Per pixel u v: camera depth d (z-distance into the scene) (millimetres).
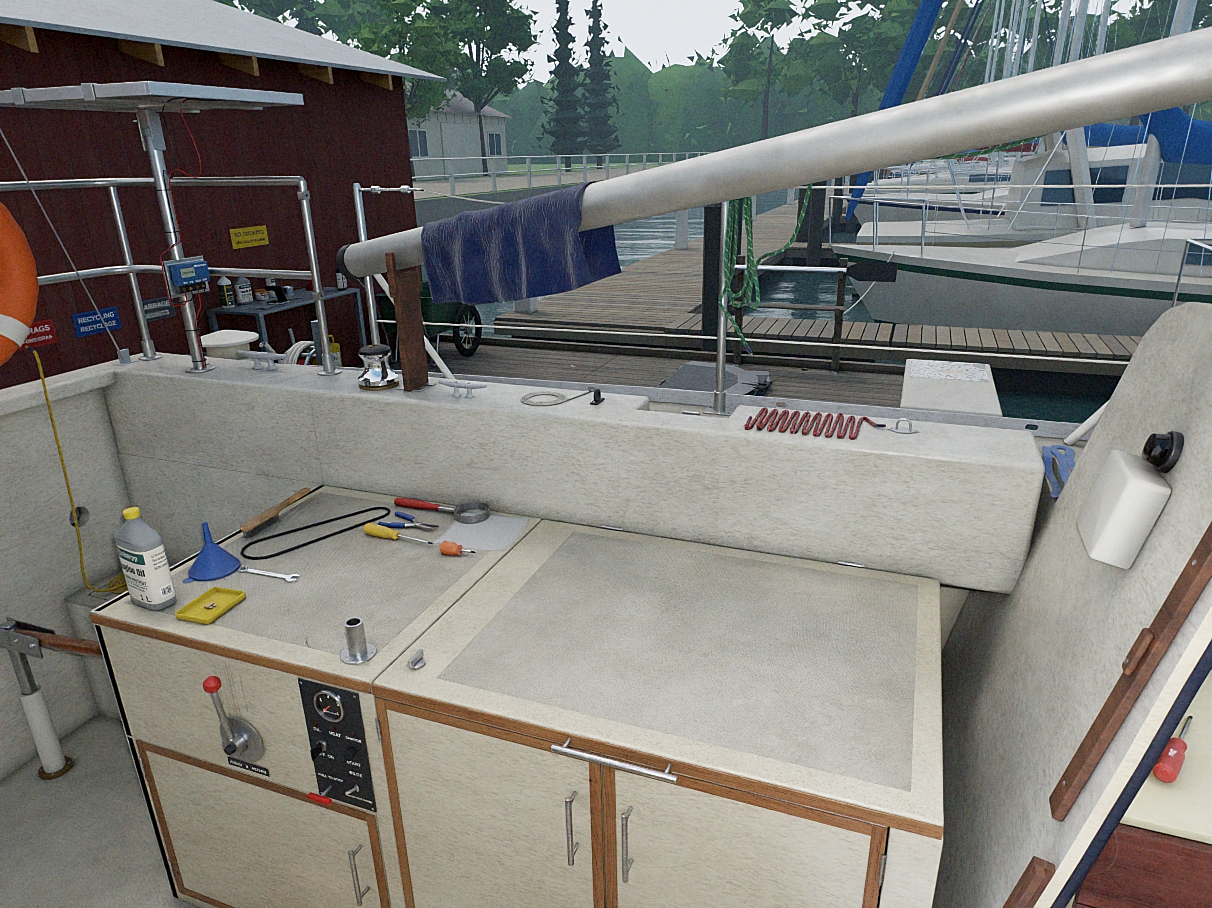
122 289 5054
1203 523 1021
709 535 1999
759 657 1550
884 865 1214
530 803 1459
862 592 1770
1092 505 1272
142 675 1767
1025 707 1443
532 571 1887
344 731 1575
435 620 1703
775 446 1856
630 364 7165
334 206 6781
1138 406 1385
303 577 1880
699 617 1687
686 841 1353
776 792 1244
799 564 1895
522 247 1839
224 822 1852
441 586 1828
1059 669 1341
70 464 2561
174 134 5278
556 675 1508
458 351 7396
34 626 2307
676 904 1413
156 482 2688
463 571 1893
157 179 2336
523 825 1486
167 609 1756
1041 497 1792
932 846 1180
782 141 1445
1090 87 1147
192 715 1751
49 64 4491
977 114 1240
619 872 1437
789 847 1277
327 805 1680
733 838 1313
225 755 1758
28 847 2219
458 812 1540
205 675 1683
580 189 1730
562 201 1755
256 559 1968
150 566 1712
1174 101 1115
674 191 1588
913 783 1236
